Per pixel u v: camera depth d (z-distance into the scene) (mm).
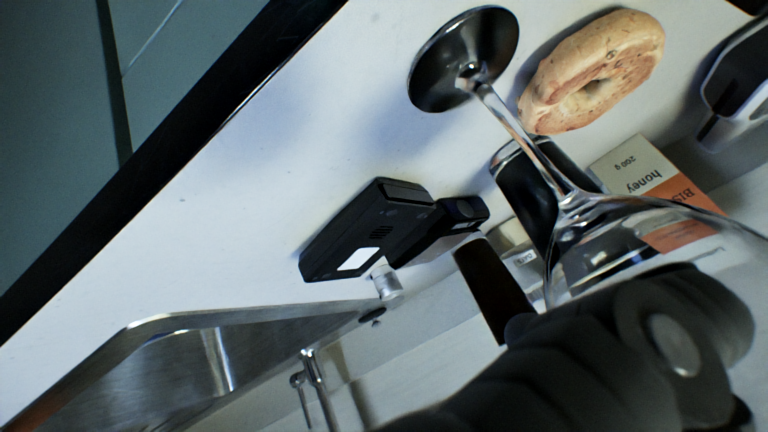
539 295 489
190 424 923
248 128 174
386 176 271
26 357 272
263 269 319
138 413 637
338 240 277
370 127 213
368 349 774
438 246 385
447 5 162
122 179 205
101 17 404
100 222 208
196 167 181
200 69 266
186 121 181
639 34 202
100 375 360
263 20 164
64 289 220
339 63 164
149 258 230
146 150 197
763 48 300
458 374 687
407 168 275
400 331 745
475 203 376
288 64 153
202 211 213
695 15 264
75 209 330
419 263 427
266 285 353
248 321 415
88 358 316
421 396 714
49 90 434
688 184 412
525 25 195
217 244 251
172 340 746
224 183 200
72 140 367
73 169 351
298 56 152
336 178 245
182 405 699
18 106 483
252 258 292
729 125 396
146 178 191
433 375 711
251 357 765
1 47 589
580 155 427
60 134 387
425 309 727
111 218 202
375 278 461
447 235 366
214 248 254
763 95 319
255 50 163
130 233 202
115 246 206
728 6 273
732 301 54
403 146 246
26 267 360
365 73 176
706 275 59
